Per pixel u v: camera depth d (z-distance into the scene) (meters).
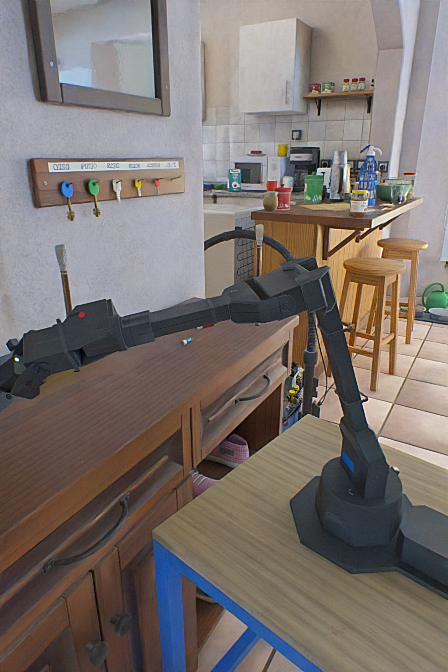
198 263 1.341
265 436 1.318
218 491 0.808
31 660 0.575
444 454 1.935
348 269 2.355
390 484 0.703
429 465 0.877
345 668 0.528
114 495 0.674
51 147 0.844
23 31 0.758
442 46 3.161
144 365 0.885
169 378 0.833
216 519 0.745
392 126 3.174
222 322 1.117
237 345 0.980
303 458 0.897
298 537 0.710
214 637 1.193
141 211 1.087
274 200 2.313
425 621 0.581
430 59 3.190
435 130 3.357
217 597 0.651
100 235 0.988
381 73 3.108
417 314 3.555
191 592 0.941
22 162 0.799
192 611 0.963
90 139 0.918
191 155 1.216
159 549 0.723
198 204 1.285
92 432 0.669
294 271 0.583
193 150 1.219
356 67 3.439
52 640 0.602
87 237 0.958
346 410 0.659
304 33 3.407
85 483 0.585
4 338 0.832
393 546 0.682
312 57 3.573
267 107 3.554
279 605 0.602
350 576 0.644
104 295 1.032
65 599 0.612
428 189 3.509
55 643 0.622
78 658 0.657
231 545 0.695
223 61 3.944
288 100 3.457
